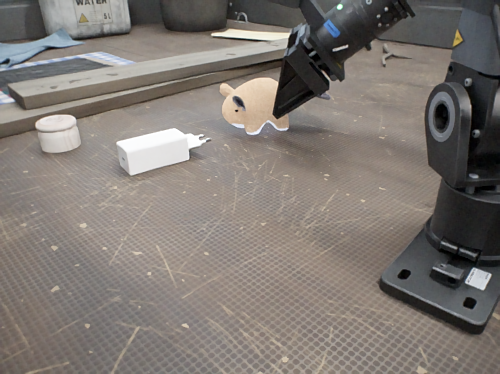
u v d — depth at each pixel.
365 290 0.320
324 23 0.518
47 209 0.430
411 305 0.305
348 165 0.511
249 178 0.484
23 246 0.375
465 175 0.304
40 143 0.560
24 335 0.286
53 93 0.658
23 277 0.339
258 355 0.269
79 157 0.542
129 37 1.356
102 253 0.365
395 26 1.208
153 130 0.623
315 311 0.302
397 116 0.662
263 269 0.343
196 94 0.783
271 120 0.599
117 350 0.274
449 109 0.305
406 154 0.536
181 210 0.425
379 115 0.668
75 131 0.564
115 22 1.368
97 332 0.288
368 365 0.262
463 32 0.302
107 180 0.485
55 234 0.391
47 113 0.636
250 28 1.490
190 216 0.414
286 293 0.319
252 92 0.577
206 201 0.440
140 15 1.592
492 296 0.298
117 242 0.379
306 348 0.274
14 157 0.544
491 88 0.279
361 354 0.269
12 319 0.299
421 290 0.305
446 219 0.334
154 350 0.274
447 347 0.273
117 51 1.155
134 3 1.560
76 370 0.261
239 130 0.618
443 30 1.117
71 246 0.374
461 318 0.282
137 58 1.071
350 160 0.523
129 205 0.435
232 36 1.291
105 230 0.395
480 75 0.290
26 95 0.636
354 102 0.728
